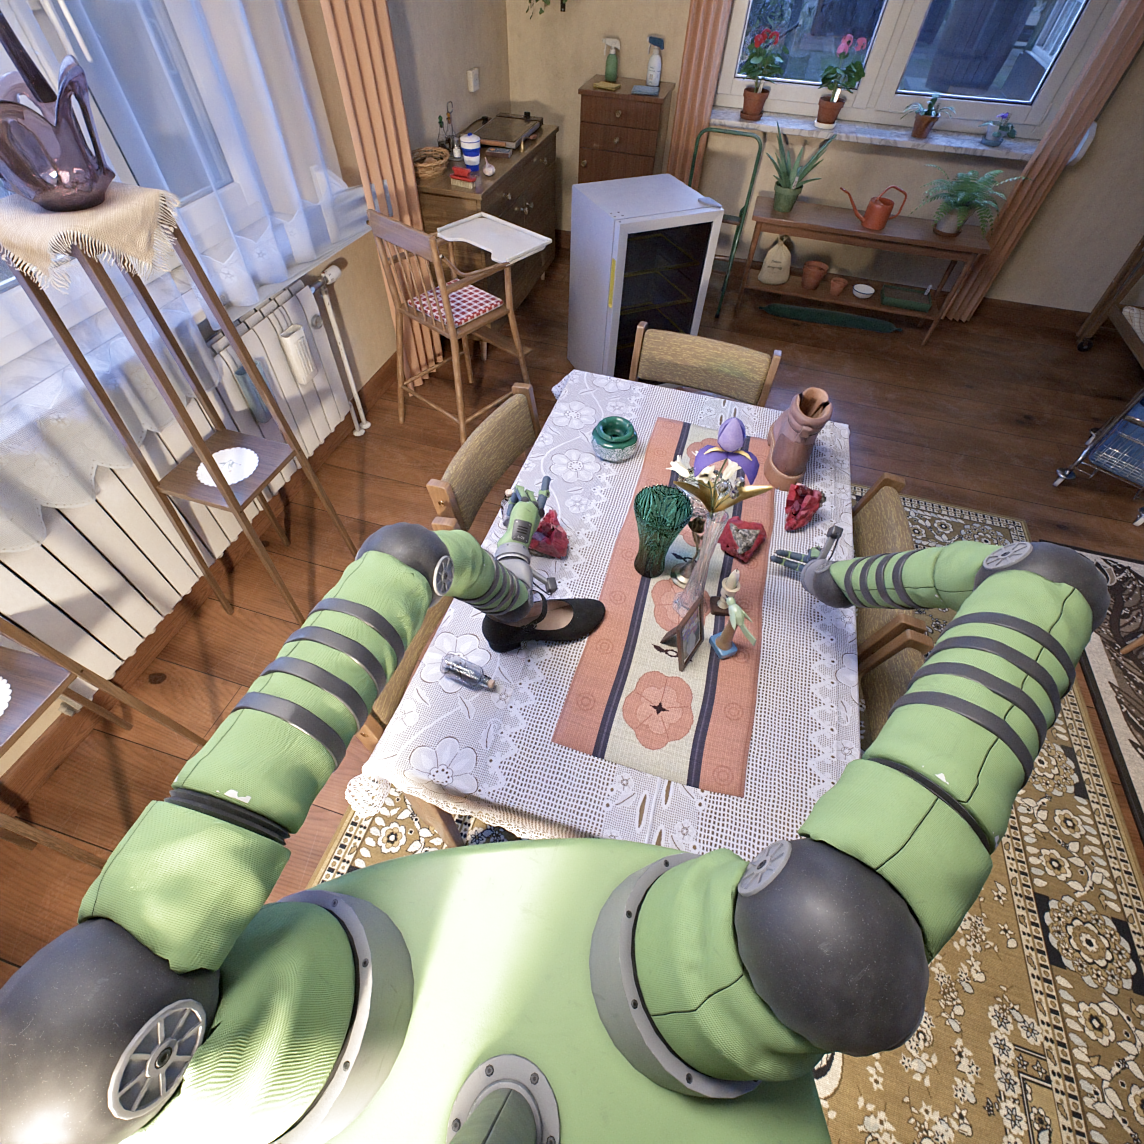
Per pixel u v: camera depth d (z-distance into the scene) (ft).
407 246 6.313
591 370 9.179
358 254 7.861
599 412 5.113
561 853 1.899
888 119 10.208
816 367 10.201
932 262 11.260
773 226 10.080
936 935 1.203
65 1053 0.994
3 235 3.447
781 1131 1.501
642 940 1.538
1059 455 8.846
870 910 1.160
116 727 5.591
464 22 9.038
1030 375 10.296
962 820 1.250
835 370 10.163
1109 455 7.848
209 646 6.193
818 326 11.158
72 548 4.704
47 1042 0.994
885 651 3.780
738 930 1.289
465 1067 1.554
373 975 1.520
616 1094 1.532
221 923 1.203
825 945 1.132
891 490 4.532
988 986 4.513
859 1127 3.983
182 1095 1.118
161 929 1.132
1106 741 5.868
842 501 4.495
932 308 10.648
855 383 9.921
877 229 9.707
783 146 10.563
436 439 8.544
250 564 6.928
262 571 6.867
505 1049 1.580
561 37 10.310
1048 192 9.591
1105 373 10.417
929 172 10.254
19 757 5.038
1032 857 5.121
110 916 1.156
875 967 1.107
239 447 5.359
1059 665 1.528
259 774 1.342
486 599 2.657
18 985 1.057
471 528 7.429
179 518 5.343
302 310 6.620
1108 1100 4.131
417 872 1.847
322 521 7.417
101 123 4.808
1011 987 4.517
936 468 8.540
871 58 9.660
